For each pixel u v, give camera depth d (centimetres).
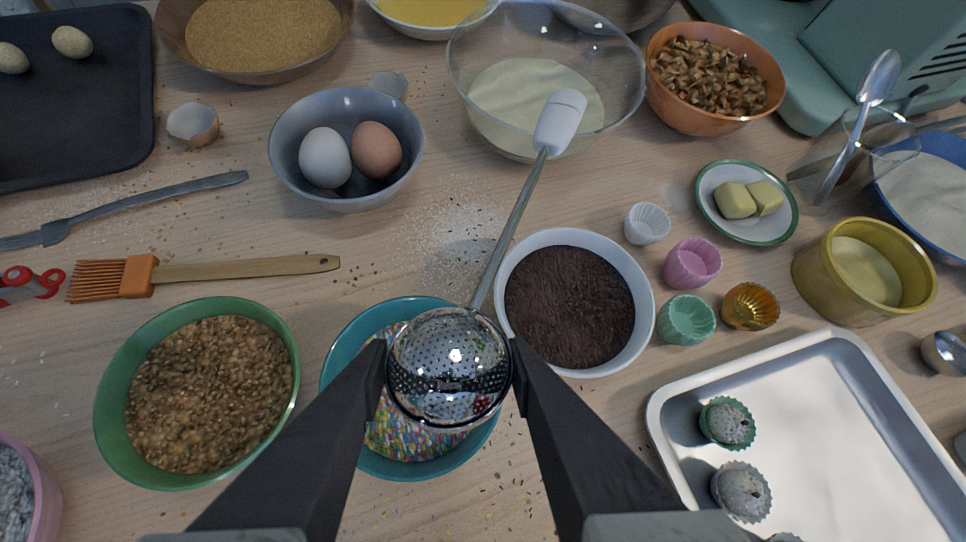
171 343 28.3
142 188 37.7
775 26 49.4
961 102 51.6
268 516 7.5
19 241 34.3
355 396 11.5
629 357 28.8
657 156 44.0
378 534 27.7
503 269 31.0
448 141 42.7
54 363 30.8
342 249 36.5
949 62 40.8
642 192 41.8
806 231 41.2
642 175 42.7
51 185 37.1
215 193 38.0
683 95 41.5
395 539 27.7
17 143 38.5
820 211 42.5
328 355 27.3
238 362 28.0
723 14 50.2
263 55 42.0
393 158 35.0
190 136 39.8
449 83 46.3
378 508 28.4
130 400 26.5
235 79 39.7
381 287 35.3
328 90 36.9
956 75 43.8
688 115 39.8
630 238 38.0
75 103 41.0
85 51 42.4
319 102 37.1
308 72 42.0
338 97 37.5
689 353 34.8
